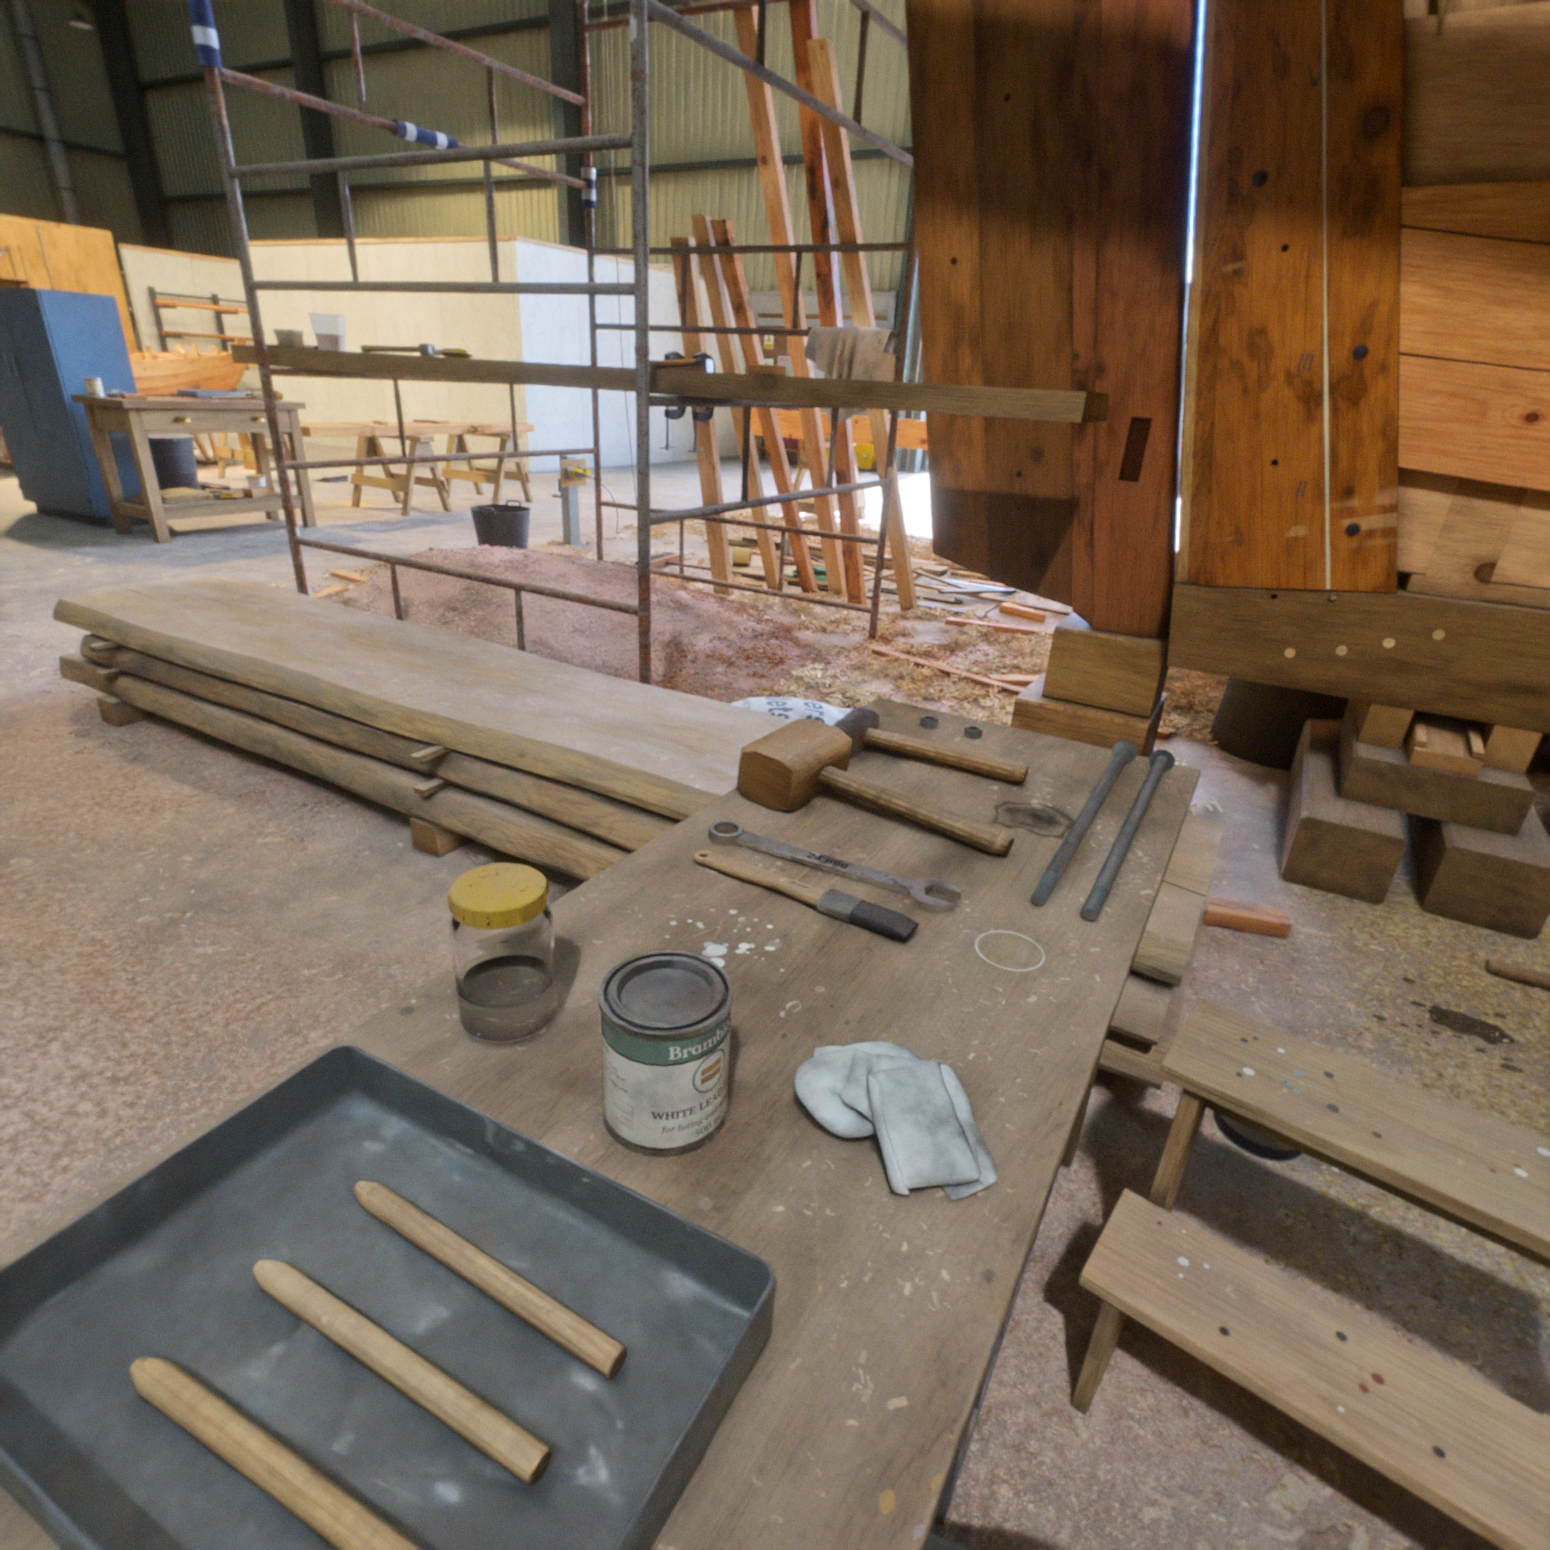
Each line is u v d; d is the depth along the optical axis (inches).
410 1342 18.25
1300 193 86.79
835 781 42.06
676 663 148.73
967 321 110.79
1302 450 93.51
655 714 94.60
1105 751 51.10
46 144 699.39
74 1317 18.42
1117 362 103.33
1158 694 116.51
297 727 101.66
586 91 171.02
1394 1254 54.64
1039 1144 24.08
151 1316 18.51
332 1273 19.53
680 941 31.82
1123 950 32.75
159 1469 16.03
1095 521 110.26
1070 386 107.18
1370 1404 37.35
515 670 105.79
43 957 72.26
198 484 284.53
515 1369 17.87
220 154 121.75
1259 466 95.86
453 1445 16.58
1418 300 85.07
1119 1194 57.53
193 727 110.61
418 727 91.78
